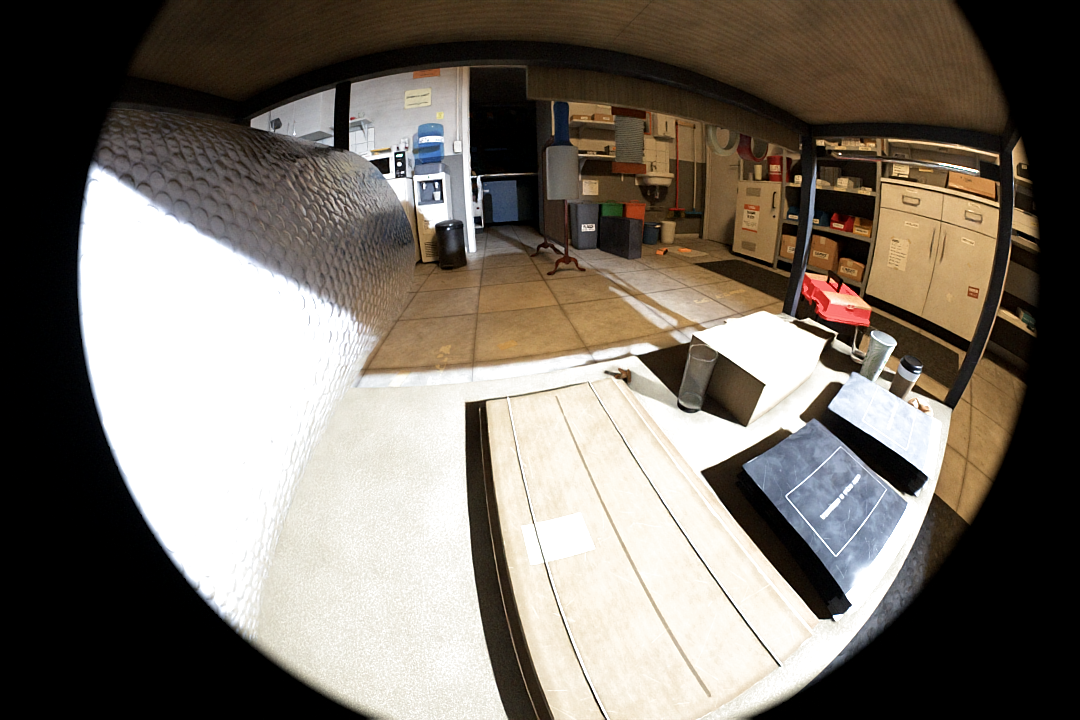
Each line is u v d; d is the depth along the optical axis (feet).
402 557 0.570
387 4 0.622
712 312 4.261
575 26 1.020
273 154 0.350
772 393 1.157
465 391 1.630
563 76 1.326
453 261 7.337
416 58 1.039
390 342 3.506
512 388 1.679
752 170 8.095
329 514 0.631
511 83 13.475
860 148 3.364
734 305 4.467
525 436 1.122
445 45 1.055
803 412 1.139
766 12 0.607
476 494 0.932
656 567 0.507
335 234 0.504
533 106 17.543
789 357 1.238
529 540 0.640
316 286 0.400
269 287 0.270
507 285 5.926
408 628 0.289
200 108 0.405
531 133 25.094
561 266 7.334
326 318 0.423
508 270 7.079
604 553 0.585
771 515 0.616
